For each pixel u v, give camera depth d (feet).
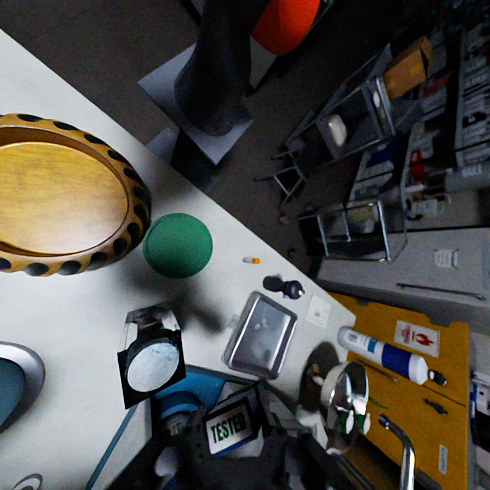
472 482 2.878
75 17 3.135
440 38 9.374
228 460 0.334
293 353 1.913
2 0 2.665
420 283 3.991
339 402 1.904
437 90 7.734
